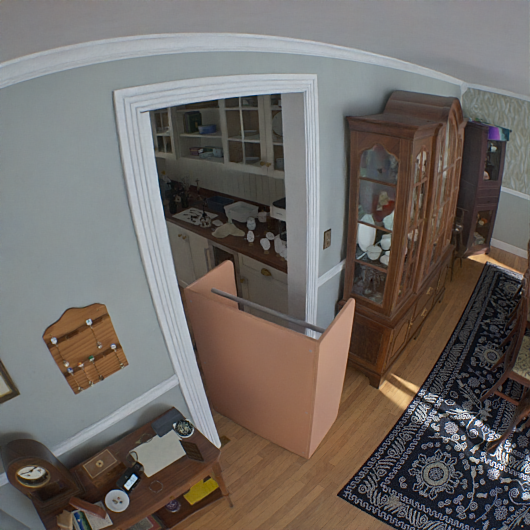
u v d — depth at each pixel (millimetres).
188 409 1620
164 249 1297
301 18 811
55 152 836
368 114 1991
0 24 313
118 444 1285
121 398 1292
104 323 1133
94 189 975
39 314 941
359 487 1685
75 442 1145
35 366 962
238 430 2173
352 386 2449
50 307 967
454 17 548
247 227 2849
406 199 1739
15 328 880
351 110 1840
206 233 2836
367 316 2208
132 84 934
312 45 1394
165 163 4078
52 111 780
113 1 433
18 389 919
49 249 917
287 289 2384
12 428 911
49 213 884
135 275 1190
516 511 1162
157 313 1298
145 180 1094
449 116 1907
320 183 1832
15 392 890
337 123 1778
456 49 1028
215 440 1974
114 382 1245
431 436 1919
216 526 1514
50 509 901
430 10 541
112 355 1194
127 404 1319
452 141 2219
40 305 937
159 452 1265
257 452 2005
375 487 1664
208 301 1720
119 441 1300
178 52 993
